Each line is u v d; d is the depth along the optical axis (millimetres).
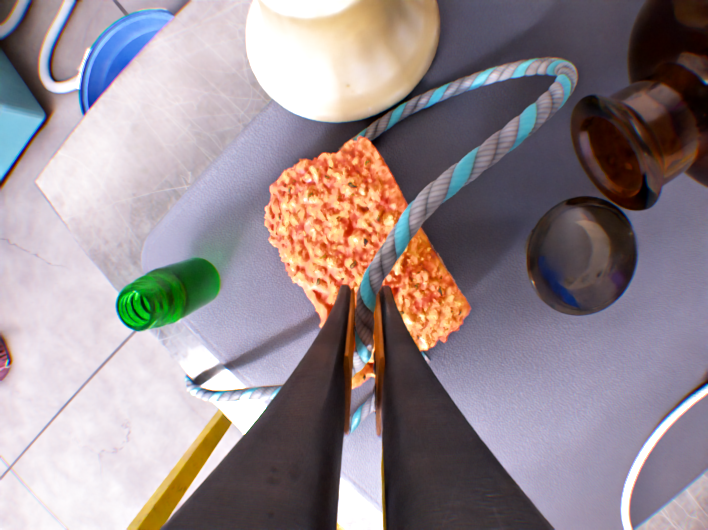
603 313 166
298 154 163
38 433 1135
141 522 458
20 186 1005
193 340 182
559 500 181
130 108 167
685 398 169
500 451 178
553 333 168
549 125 155
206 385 185
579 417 174
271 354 177
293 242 148
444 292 148
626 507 176
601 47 148
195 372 184
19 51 944
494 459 51
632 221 159
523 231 162
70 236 1017
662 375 168
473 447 52
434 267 147
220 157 165
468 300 168
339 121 156
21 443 1149
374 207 143
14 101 825
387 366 77
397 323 90
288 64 138
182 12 159
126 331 1049
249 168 165
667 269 161
